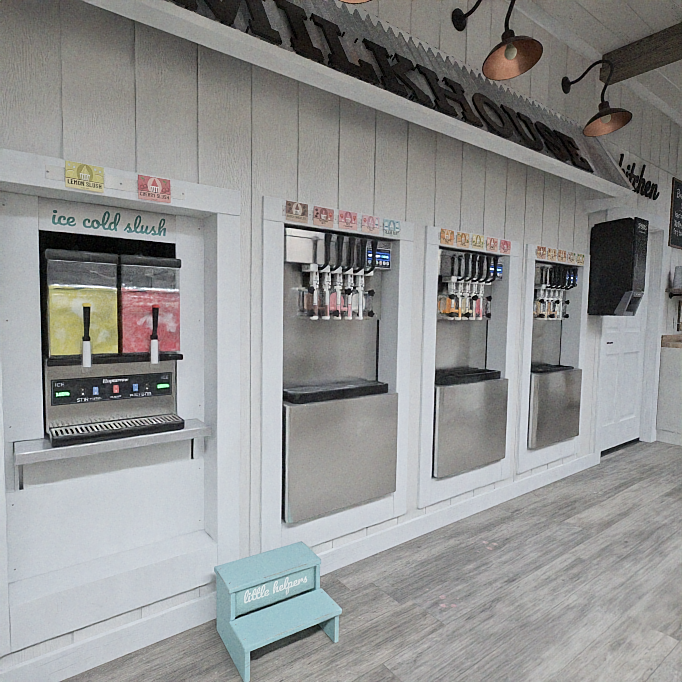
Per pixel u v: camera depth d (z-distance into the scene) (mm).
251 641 1430
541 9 2731
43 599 1377
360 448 2038
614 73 3146
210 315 1702
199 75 1571
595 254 3269
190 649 1559
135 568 1533
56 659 1407
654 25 2876
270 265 1759
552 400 3011
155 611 1597
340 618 1729
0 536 1302
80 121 1370
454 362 2657
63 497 1515
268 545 1833
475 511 2649
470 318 2612
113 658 1506
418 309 2287
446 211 2365
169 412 1693
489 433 2614
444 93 1950
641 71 3104
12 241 1387
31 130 1300
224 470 1699
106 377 1557
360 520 2122
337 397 1975
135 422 1564
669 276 4263
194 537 1748
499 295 2763
